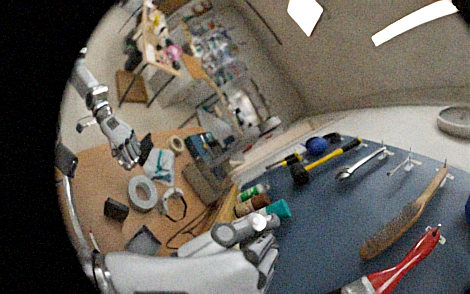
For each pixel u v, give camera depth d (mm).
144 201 271
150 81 1172
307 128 2310
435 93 373
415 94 552
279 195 486
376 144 427
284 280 178
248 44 2869
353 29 678
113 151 132
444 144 203
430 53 246
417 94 533
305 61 1885
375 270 117
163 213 345
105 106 93
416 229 121
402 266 77
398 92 716
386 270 88
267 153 2357
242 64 2804
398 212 176
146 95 1091
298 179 433
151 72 1245
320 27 989
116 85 507
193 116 1363
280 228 325
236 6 2257
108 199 101
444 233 69
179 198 499
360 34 663
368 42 662
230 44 2794
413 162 239
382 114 724
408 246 110
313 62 1696
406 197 187
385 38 478
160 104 1447
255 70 3142
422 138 306
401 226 127
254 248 90
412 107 539
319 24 958
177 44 1922
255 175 962
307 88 2567
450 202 91
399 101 714
